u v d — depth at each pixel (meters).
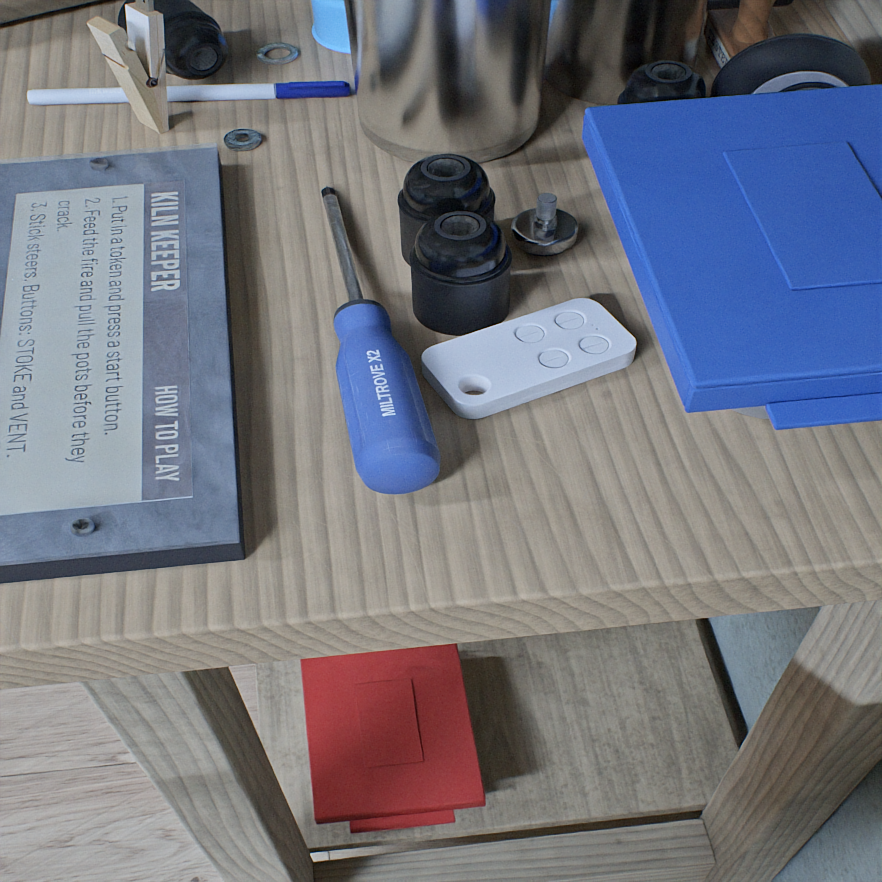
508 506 0.441
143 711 0.559
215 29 0.595
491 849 1.032
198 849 1.243
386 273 0.522
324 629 0.419
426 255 0.466
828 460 0.452
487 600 0.416
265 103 0.604
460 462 0.454
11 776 1.298
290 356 0.491
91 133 0.591
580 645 1.138
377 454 0.421
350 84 0.614
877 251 0.425
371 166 0.570
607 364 0.475
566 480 0.448
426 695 1.035
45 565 0.415
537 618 0.431
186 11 0.593
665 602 0.431
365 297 0.513
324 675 1.049
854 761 0.754
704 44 0.631
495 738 1.079
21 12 0.637
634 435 0.461
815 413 0.399
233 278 0.522
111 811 1.270
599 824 1.252
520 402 0.470
